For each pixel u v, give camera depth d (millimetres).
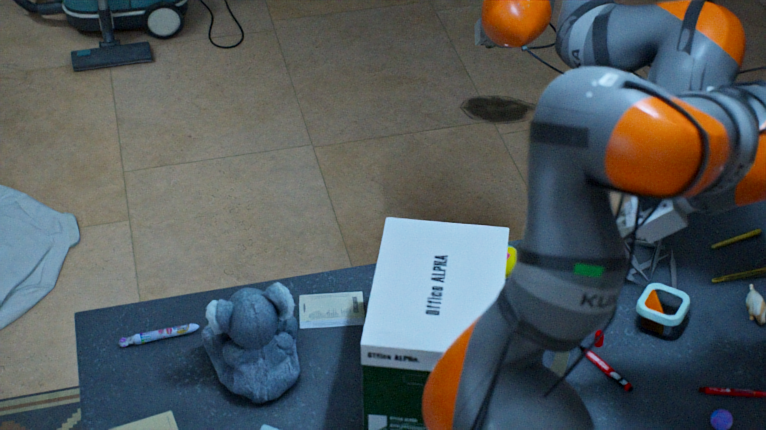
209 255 3599
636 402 2142
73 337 3347
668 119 1418
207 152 3978
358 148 3992
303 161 3940
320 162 3936
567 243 1502
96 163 3935
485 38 2486
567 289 1504
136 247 3627
